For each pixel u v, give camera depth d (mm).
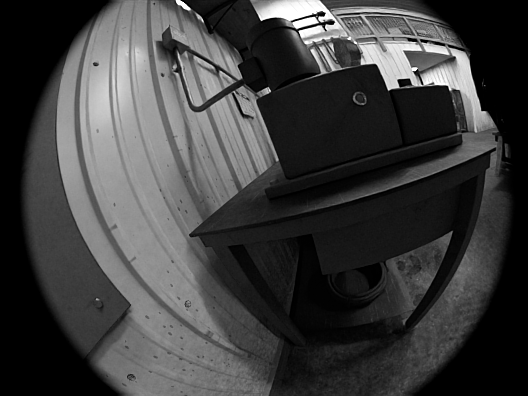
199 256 313
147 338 113
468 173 81
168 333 156
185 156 353
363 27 1520
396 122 167
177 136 314
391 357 206
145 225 213
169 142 304
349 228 246
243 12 572
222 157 523
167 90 304
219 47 703
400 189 133
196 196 347
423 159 152
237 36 875
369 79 154
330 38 1852
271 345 414
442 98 101
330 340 465
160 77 257
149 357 90
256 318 410
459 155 92
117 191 170
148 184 238
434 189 121
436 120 127
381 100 162
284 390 257
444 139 127
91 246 103
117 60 126
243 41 980
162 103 275
